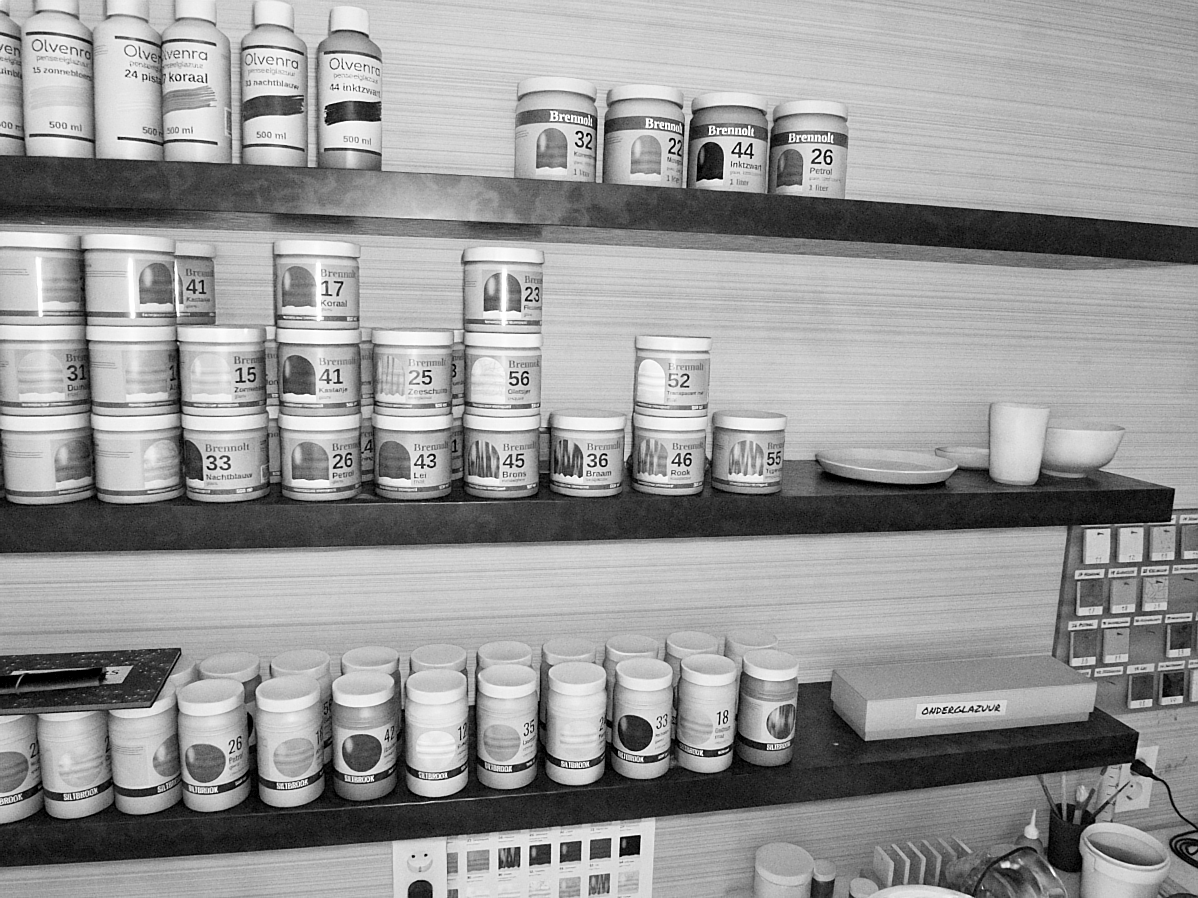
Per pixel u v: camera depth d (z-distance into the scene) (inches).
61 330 35.57
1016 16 52.03
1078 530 58.26
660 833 55.87
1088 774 62.64
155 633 47.32
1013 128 53.16
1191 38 54.82
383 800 41.27
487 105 46.56
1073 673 52.14
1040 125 53.51
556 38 46.73
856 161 51.37
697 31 48.23
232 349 36.80
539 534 40.34
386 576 49.50
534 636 51.92
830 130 44.53
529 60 46.63
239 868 50.43
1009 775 48.33
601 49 47.32
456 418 43.89
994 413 47.68
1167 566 60.39
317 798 41.19
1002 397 55.98
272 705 39.50
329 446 38.23
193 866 49.83
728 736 44.78
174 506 36.80
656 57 48.00
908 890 45.41
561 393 49.92
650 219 39.07
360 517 38.51
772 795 45.23
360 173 36.23
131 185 34.46
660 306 50.31
